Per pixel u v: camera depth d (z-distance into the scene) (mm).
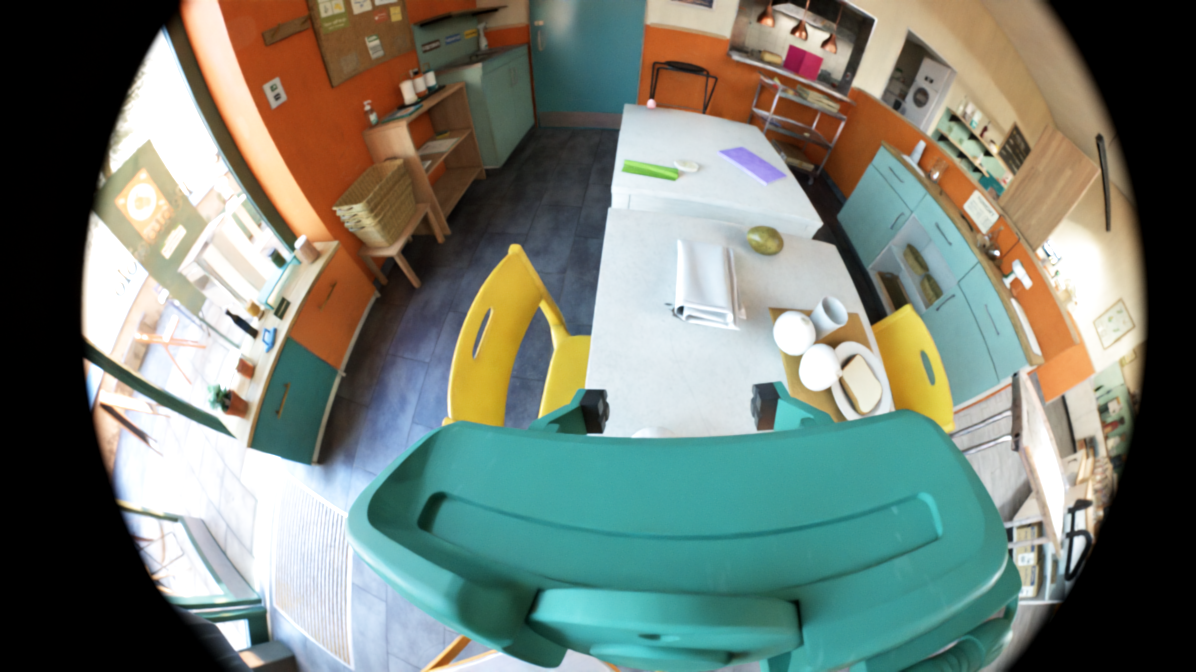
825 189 2409
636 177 794
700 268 548
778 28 3487
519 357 1267
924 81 1409
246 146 442
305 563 510
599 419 132
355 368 1142
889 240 1383
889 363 647
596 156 2275
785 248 674
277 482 687
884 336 669
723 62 1906
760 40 3829
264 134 448
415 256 1575
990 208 695
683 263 550
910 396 548
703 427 428
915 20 792
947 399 417
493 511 65
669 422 431
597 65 2027
